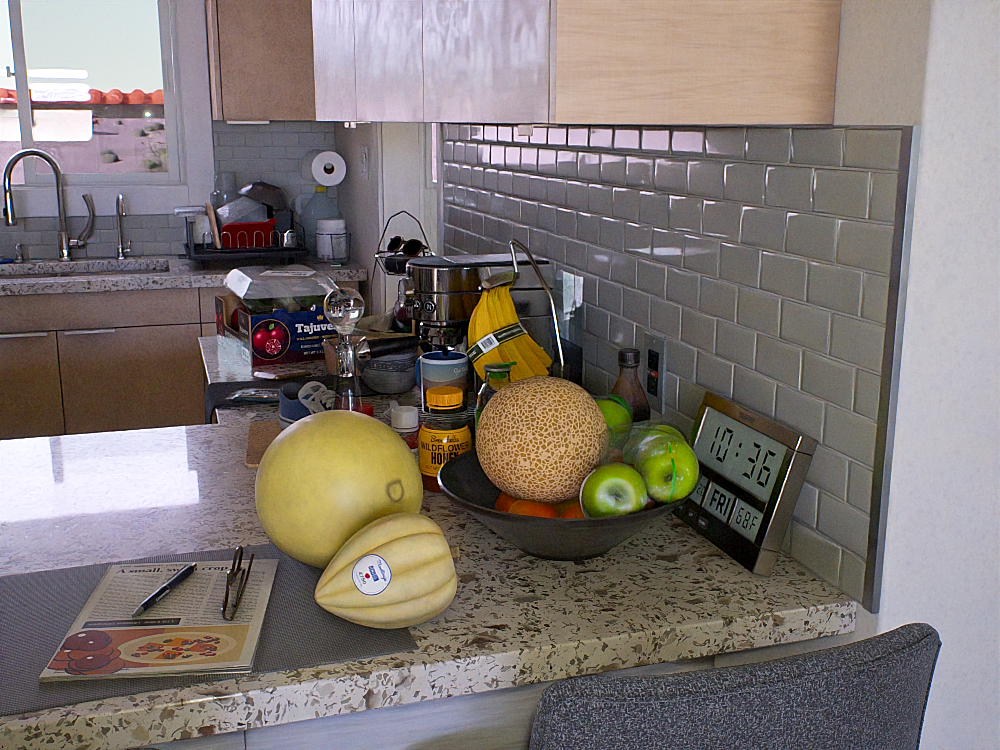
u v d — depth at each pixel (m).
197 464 1.697
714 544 1.357
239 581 1.254
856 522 1.203
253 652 1.082
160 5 4.152
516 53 1.209
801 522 1.311
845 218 1.188
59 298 3.646
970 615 1.225
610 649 1.136
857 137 1.156
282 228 4.152
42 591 1.237
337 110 2.357
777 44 1.166
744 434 1.360
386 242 3.609
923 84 1.066
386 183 3.566
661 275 1.626
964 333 1.138
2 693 1.018
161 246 4.283
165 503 1.525
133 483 1.608
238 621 1.154
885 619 1.189
